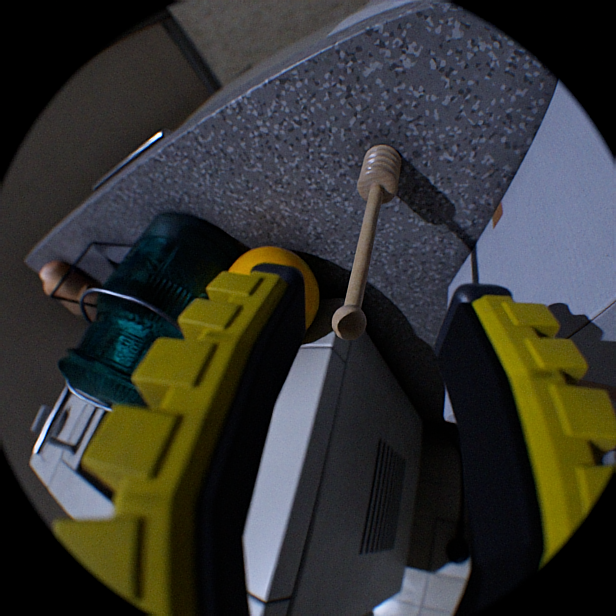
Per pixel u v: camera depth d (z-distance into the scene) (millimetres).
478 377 53
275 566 153
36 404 501
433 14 95
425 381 385
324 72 127
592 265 77
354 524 241
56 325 547
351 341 258
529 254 116
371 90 129
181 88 821
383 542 302
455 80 115
